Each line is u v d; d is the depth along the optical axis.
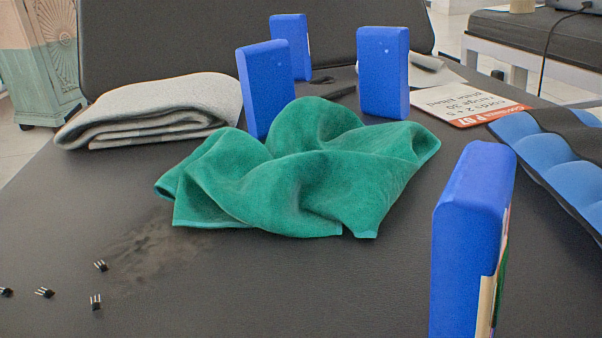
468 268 0.166
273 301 0.277
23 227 0.390
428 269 0.289
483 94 0.579
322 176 0.356
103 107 0.552
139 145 0.549
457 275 0.170
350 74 0.755
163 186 0.374
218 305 0.278
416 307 0.260
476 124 0.493
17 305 0.293
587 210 0.285
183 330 0.261
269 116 0.513
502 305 0.253
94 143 0.544
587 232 0.305
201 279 0.302
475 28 1.286
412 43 0.864
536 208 0.338
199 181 0.360
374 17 0.875
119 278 0.310
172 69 0.816
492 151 0.190
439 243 0.168
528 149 0.366
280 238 0.337
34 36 2.152
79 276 0.316
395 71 0.505
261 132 0.513
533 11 1.163
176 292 0.292
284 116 0.451
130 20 0.840
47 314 0.282
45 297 0.298
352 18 0.871
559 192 0.314
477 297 0.170
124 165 0.496
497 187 0.164
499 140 0.409
